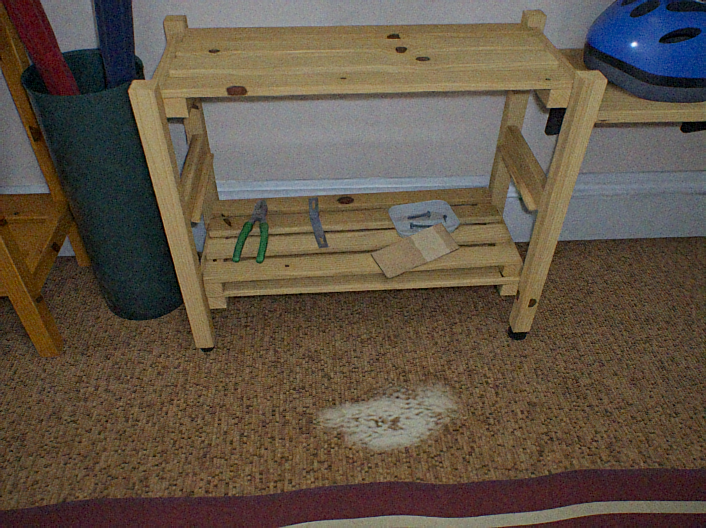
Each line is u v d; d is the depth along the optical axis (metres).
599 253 1.302
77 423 0.946
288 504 0.847
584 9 1.009
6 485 0.865
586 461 0.915
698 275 1.253
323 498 0.855
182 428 0.944
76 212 0.968
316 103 1.088
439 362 1.058
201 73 0.803
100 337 1.085
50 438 0.925
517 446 0.932
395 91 0.776
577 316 1.153
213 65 0.811
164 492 0.862
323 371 1.037
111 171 0.903
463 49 0.871
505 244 1.059
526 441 0.939
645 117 0.875
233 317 1.131
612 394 1.013
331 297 1.178
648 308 1.174
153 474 0.883
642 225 1.321
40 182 1.157
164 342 1.079
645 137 1.192
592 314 1.158
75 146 0.866
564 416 0.977
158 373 1.026
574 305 1.176
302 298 1.174
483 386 1.020
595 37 0.897
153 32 0.981
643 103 0.887
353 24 0.997
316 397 0.995
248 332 1.102
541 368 1.052
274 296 1.177
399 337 1.101
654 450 0.932
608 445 0.937
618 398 1.007
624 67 0.881
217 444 0.923
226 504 0.842
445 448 0.927
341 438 0.936
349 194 1.152
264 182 1.188
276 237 1.048
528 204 0.945
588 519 0.840
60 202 1.117
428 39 0.893
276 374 1.029
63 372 1.023
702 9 0.872
